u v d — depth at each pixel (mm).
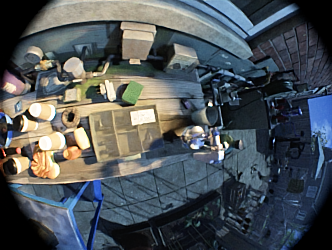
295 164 2711
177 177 1398
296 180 1023
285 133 3226
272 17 188
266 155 3002
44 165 211
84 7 112
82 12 122
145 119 396
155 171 1278
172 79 523
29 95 210
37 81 229
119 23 219
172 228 1147
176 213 1308
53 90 274
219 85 812
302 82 775
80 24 163
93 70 357
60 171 267
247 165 2255
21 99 185
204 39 329
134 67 438
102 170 349
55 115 279
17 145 165
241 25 291
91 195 725
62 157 280
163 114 480
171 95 506
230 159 1922
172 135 467
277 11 149
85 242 664
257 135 2609
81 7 107
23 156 179
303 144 1825
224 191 1817
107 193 993
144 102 448
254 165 2423
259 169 2661
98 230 819
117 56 319
